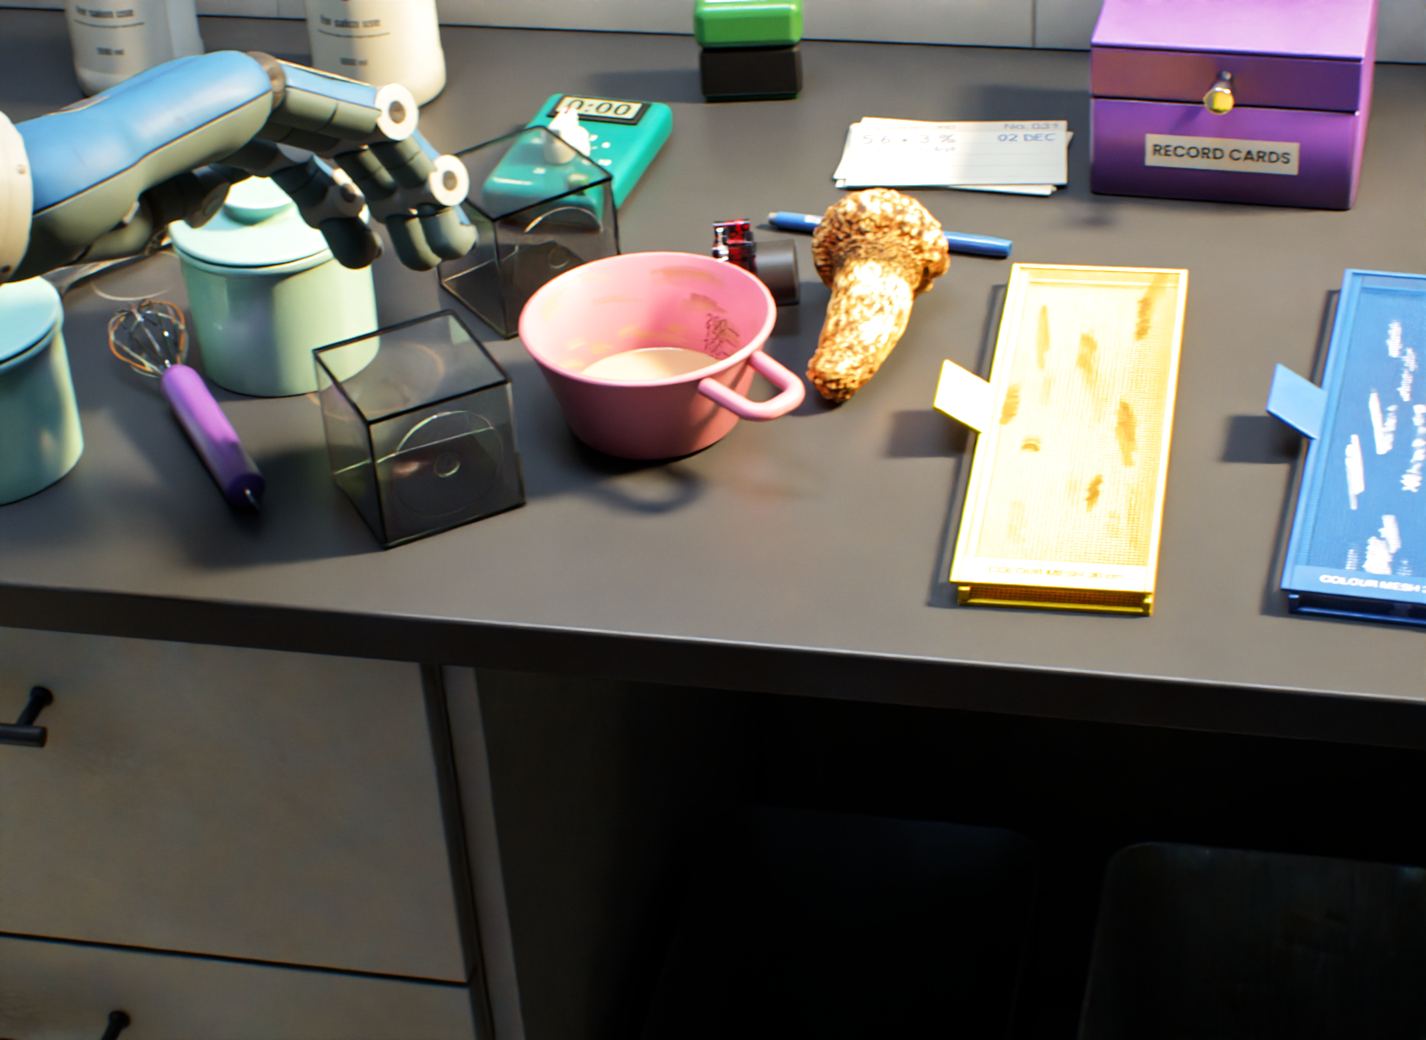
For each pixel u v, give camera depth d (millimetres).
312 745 1538
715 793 2107
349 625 1463
